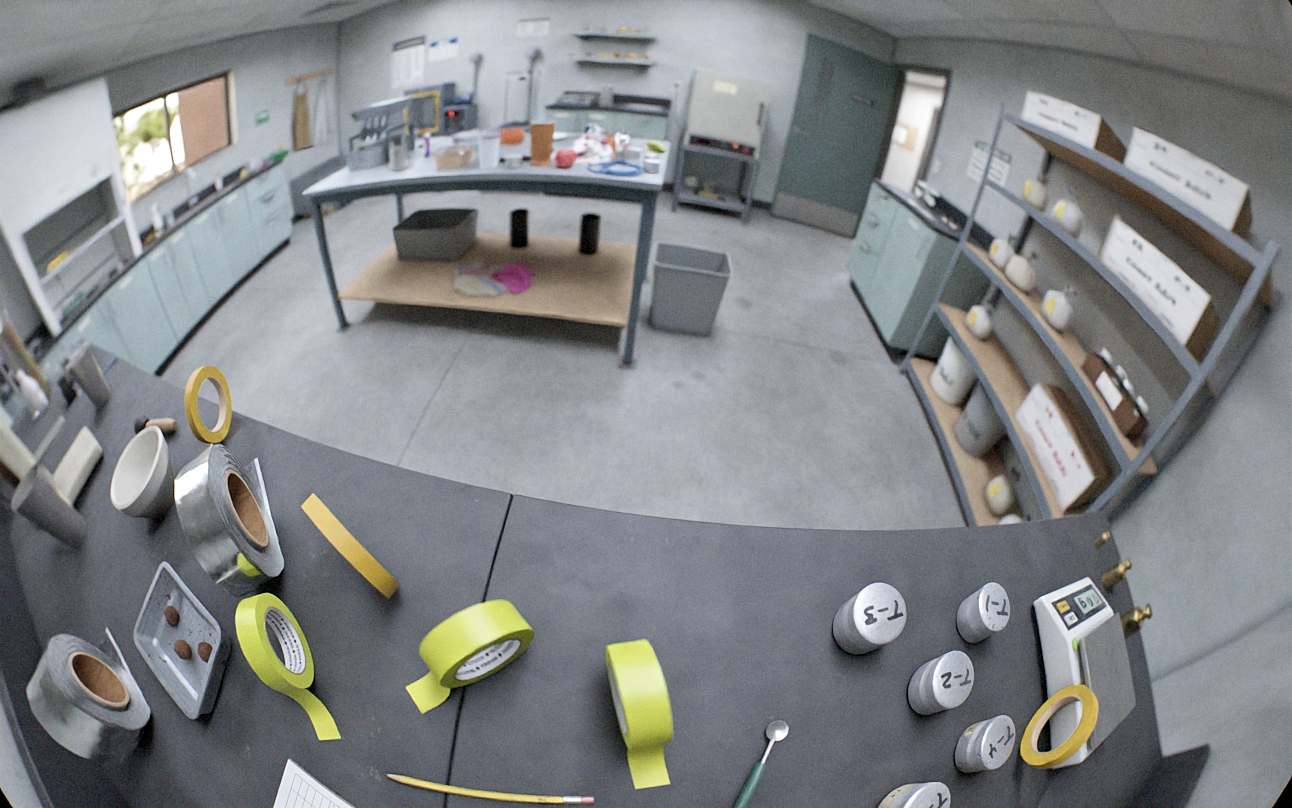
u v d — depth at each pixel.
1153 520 0.495
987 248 1.777
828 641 0.320
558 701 0.266
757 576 0.371
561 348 1.987
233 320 1.889
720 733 0.254
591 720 0.257
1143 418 0.588
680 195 3.462
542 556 0.365
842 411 1.899
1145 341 0.636
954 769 0.180
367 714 0.210
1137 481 0.631
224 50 1.006
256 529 0.273
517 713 0.251
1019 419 1.204
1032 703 0.206
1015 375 1.482
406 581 0.318
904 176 4.969
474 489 0.405
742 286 2.633
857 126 2.989
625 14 2.619
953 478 1.646
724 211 3.697
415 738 0.209
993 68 1.245
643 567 0.370
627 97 3.244
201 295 1.682
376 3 2.052
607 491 1.466
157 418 0.335
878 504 1.519
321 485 0.366
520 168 1.371
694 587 0.359
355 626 0.269
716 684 0.290
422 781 0.176
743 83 2.626
